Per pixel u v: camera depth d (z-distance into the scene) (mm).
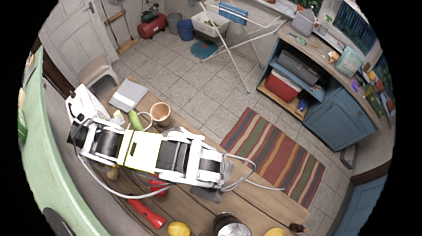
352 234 622
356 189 1150
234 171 616
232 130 1554
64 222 70
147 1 1740
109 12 1421
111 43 1656
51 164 99
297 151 1473
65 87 1442
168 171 223
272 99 1709
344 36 884
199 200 565
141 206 505
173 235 439
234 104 1690
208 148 292
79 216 84
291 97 1493
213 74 1856
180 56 1979
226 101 1702
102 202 424
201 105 1673
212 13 1685
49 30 697
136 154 244
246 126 1579
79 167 469
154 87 1763
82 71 1280
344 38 895
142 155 242
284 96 1558
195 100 1697
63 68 1232
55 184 91
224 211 548
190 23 2020
